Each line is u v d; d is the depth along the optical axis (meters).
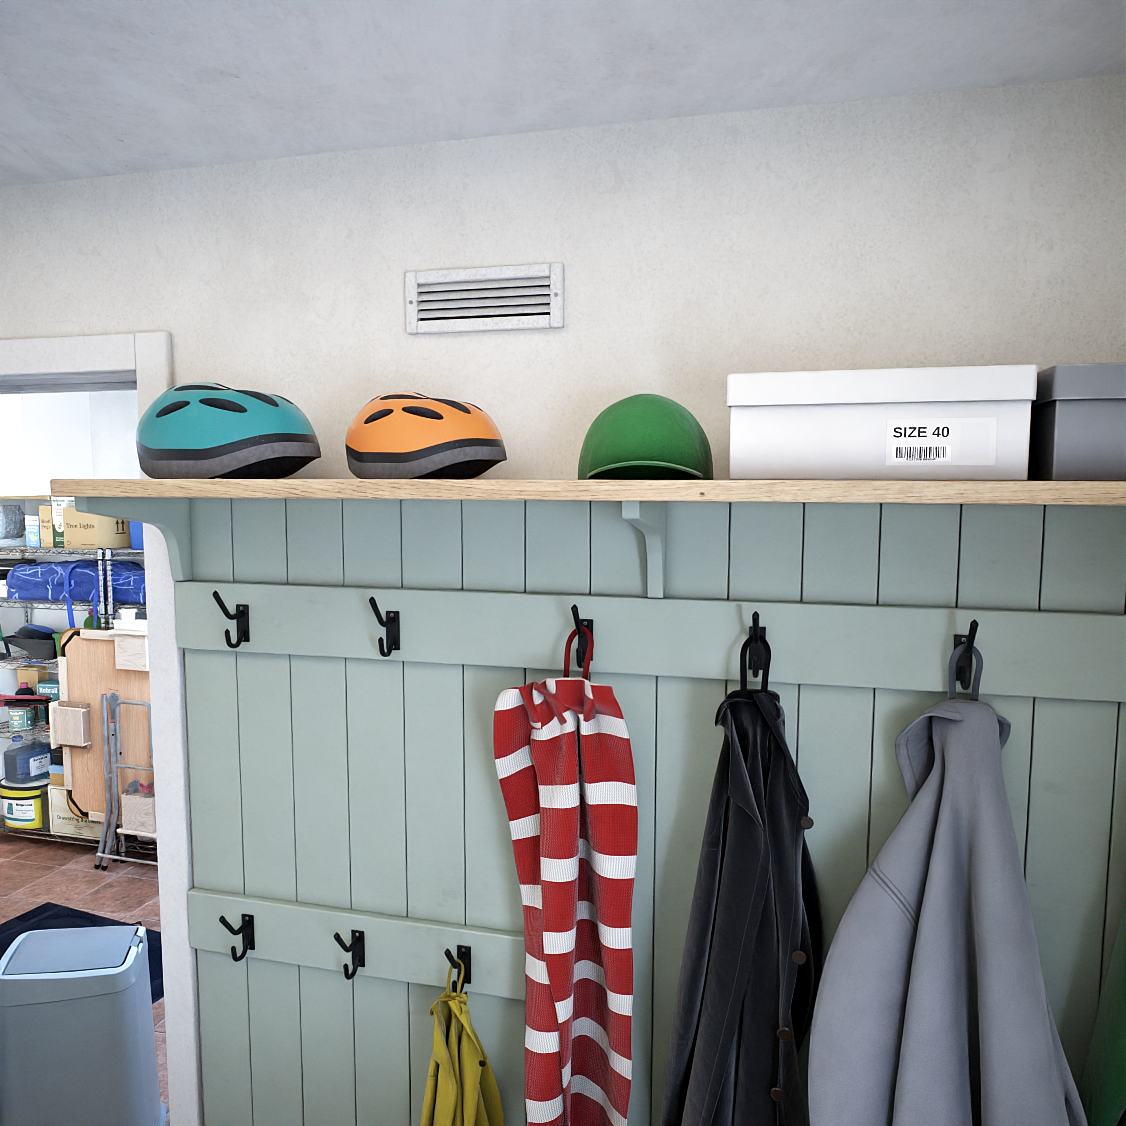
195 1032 1.536
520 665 1.305
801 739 1.229
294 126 1.239
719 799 1.161
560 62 1.048
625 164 1.230
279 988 1.486
